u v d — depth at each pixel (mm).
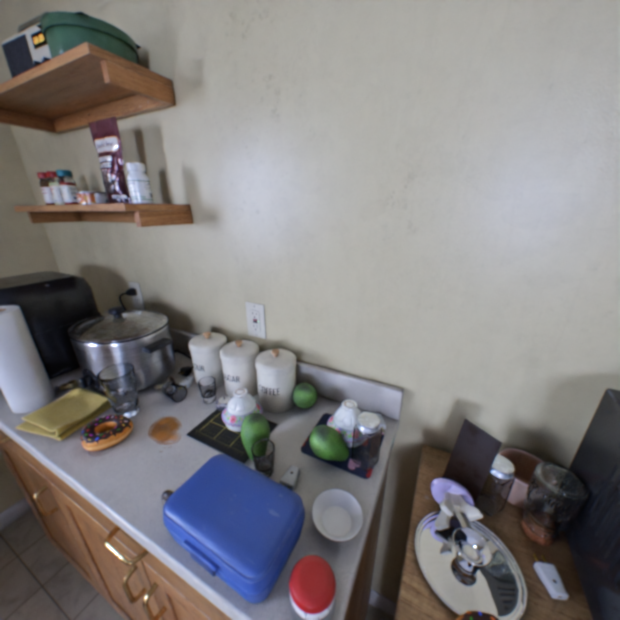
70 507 759
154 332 817
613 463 418
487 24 434
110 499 529
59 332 887
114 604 956
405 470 793
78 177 1047
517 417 606
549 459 604
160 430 693
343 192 619
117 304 1219
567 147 438
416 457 761
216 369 843
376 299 665
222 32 625
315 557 388
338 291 705
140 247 1014
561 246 480
